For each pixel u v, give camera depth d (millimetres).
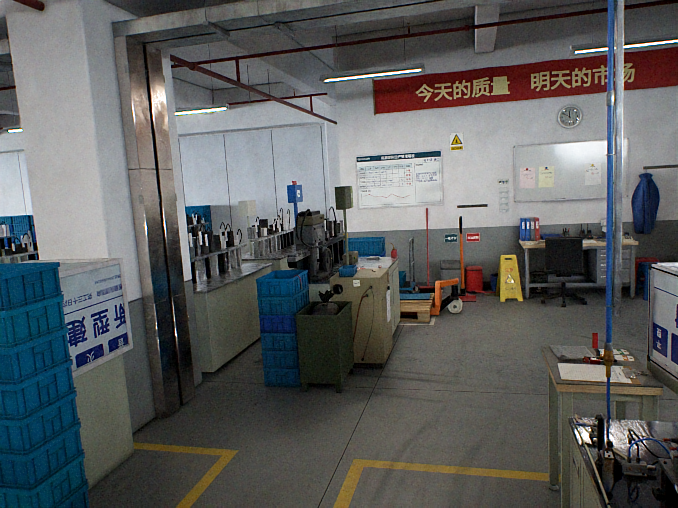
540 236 7651
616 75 1817
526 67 7359
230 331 5211
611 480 1554
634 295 6825
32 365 2271
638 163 7203
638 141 7165
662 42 5412
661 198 7195
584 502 1728
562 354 2585
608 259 1908
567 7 7146
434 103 7734
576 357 2569
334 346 4257
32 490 2245
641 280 7091
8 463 2260
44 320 2341
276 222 7518
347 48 7947
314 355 4312
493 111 7566
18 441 2231
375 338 4770
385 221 8181
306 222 4844
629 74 7065
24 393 2218
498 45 7425
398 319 6027
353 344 4830
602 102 7205
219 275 5592
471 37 7497
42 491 2308
